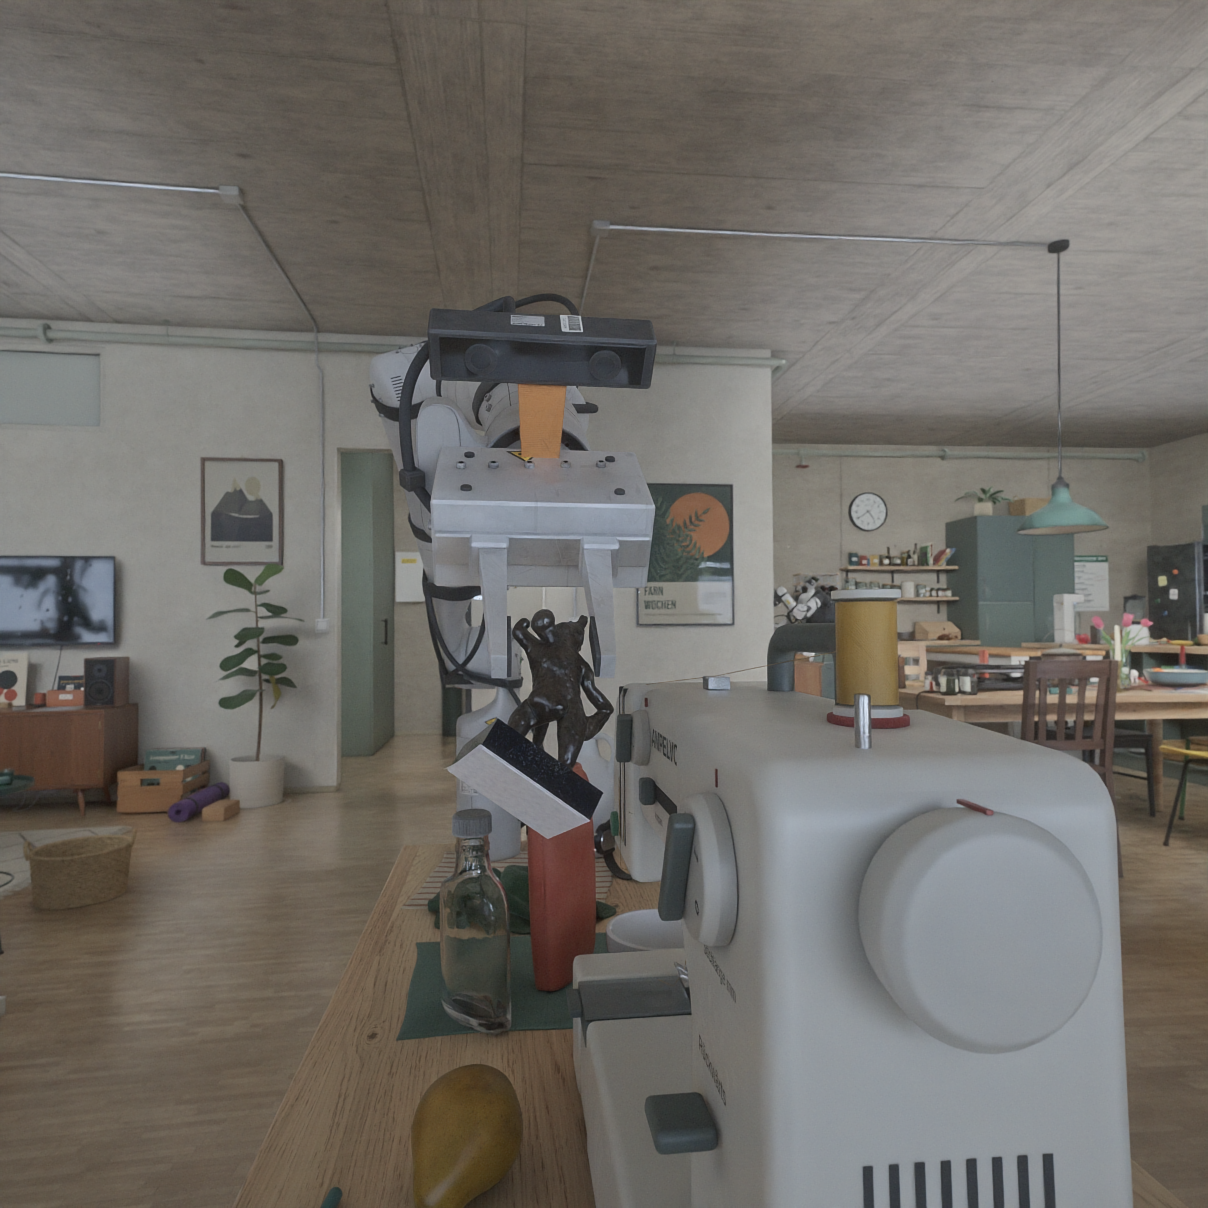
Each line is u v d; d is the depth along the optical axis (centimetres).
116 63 290.2
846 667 32.3
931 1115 24.5
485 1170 46.0
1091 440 884.3
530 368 44.9
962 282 473.4
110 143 336.4
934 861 22.1
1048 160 352.9
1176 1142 172.3
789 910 24.1
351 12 265.6
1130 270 463.0
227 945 278.6
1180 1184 159.8
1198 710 388.8
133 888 342.3
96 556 515.4
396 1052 63.6
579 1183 48.7
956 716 372.7
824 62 289.5
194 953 272.4
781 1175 24.1
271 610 493.9
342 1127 54.4
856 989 24.3
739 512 574.9
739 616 573.2
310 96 305.9
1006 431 836.5
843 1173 24.1
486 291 477.5
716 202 380.7
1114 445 910.7
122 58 287.7
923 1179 24.3
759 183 365.3
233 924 298.2
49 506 520.8
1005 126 328.5
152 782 504.9
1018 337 565.2
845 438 857.7
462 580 44.1
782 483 875.4
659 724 44.4
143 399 528.9
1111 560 918.9
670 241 418.2
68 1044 215.3
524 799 31.4
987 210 393.0
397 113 315.3
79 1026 224.7
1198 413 778.9
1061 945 22.4
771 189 370.3
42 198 379.1
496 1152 46.5
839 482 883.1
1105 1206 25.1
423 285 468.9
